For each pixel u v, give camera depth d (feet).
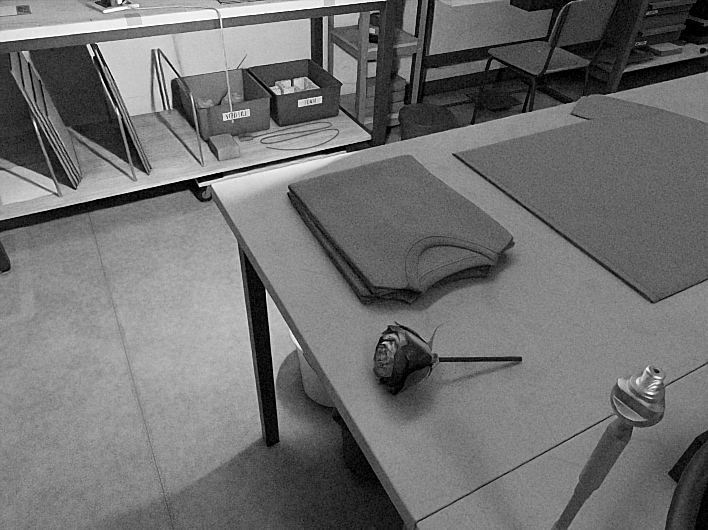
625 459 2.075
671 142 4.159
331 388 2.326
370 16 9.211
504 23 11.759
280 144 8.353
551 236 3.185
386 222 3.028
